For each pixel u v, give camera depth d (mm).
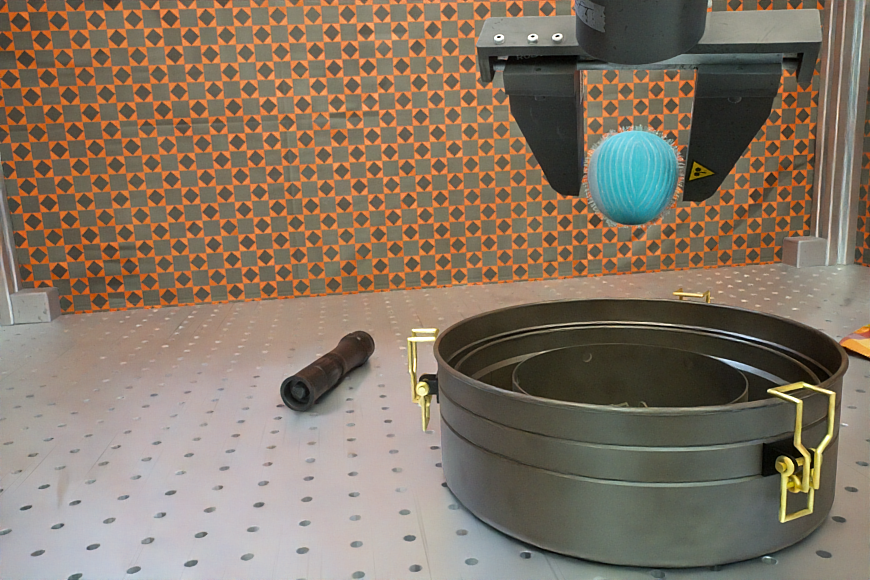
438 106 889
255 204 884
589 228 946
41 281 869
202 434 487
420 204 910
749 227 975
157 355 683
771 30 313
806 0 923
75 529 371
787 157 962
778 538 315
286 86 862
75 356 694
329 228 901
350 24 857
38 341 758
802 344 407
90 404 557
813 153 966
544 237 940
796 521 319
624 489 304
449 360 433
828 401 291
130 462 448
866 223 935
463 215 920
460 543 340
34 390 597
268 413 520
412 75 878
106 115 842
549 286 912
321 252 906
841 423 457
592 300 496
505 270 942
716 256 977
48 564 340
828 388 319
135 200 865
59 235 861
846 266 949
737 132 347
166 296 892
